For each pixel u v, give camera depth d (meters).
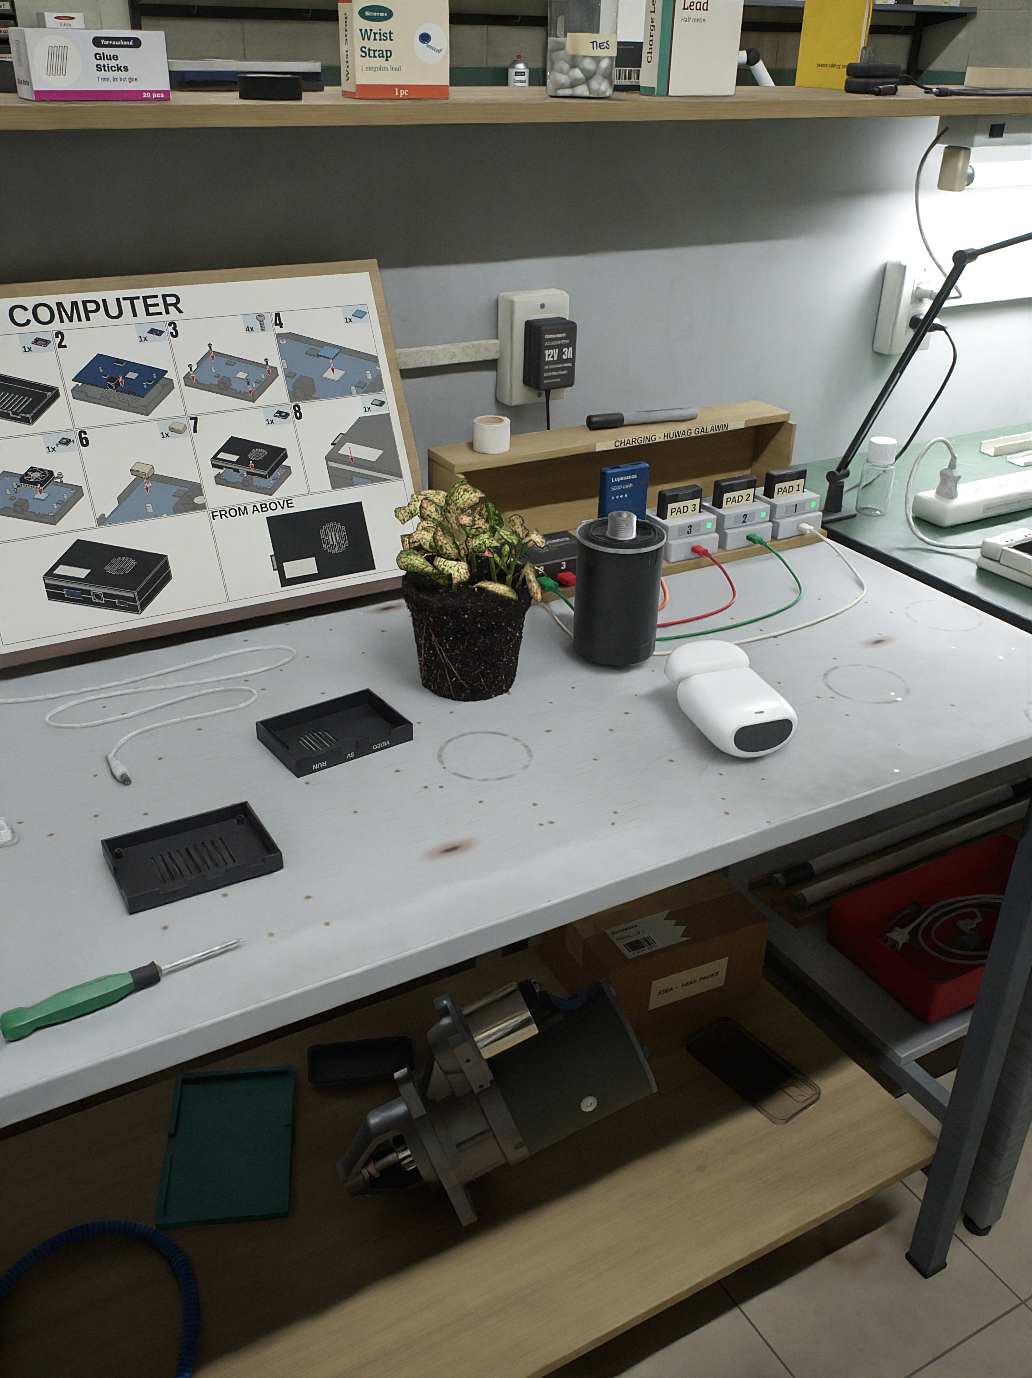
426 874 0.828
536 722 1.014
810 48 1.535
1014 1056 1.384
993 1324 1.410
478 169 1.242
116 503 1.095
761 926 1.572
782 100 1.240
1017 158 1.605
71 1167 1.359
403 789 0.920
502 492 1.307
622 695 1.058
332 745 0.970
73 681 1.060
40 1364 1.160
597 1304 1.225
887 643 1.160
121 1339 1.183
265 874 0.825
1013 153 1.597
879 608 1.231
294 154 1.146
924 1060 1.771
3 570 1.052
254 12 3.473
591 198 1.320
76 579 1.079
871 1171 1.376
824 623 1.196
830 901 1.826
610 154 1.309
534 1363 1.170
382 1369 1.162
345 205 1.191
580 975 1.567
